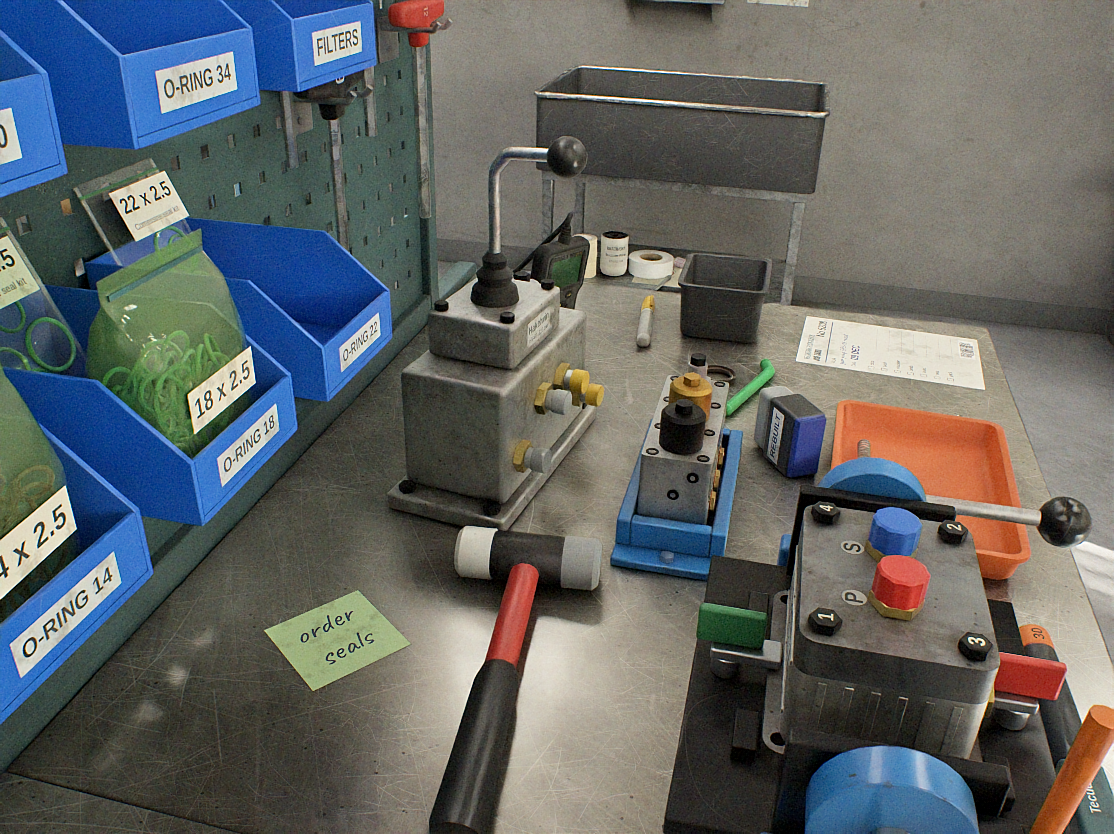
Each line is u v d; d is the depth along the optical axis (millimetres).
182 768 577
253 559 762
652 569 759
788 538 617
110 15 468
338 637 684
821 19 3312
